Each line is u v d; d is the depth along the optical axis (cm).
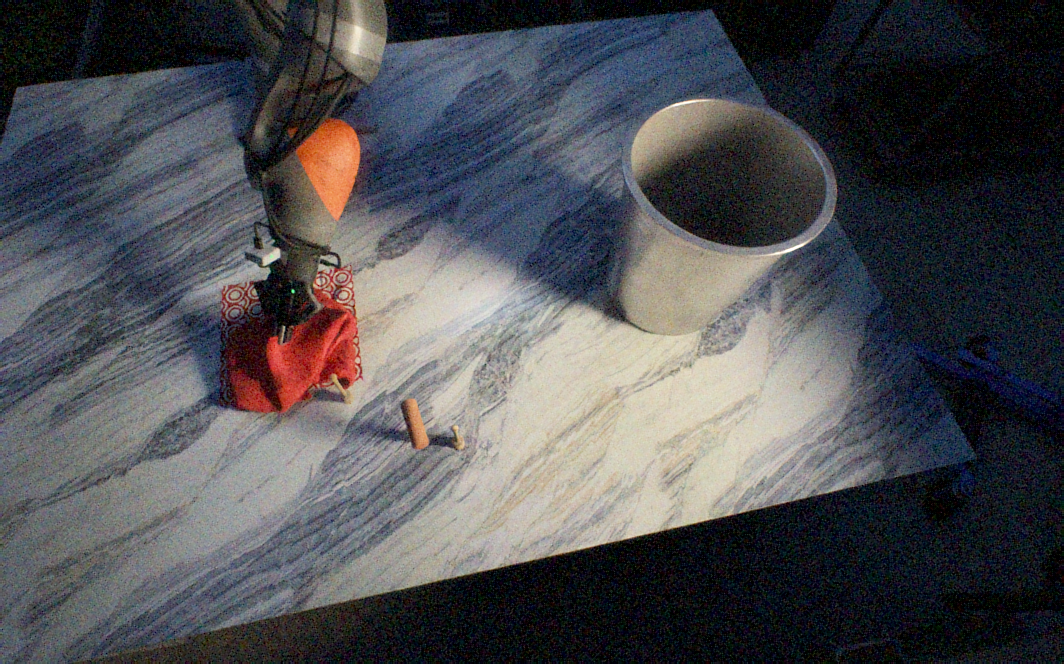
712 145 90.4
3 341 98.8
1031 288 208.8
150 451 90.6
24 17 172.8
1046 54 169.3
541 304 104.8
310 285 87.4
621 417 95.1
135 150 119.9
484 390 96.8
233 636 150.9
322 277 106.2
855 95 227.8
